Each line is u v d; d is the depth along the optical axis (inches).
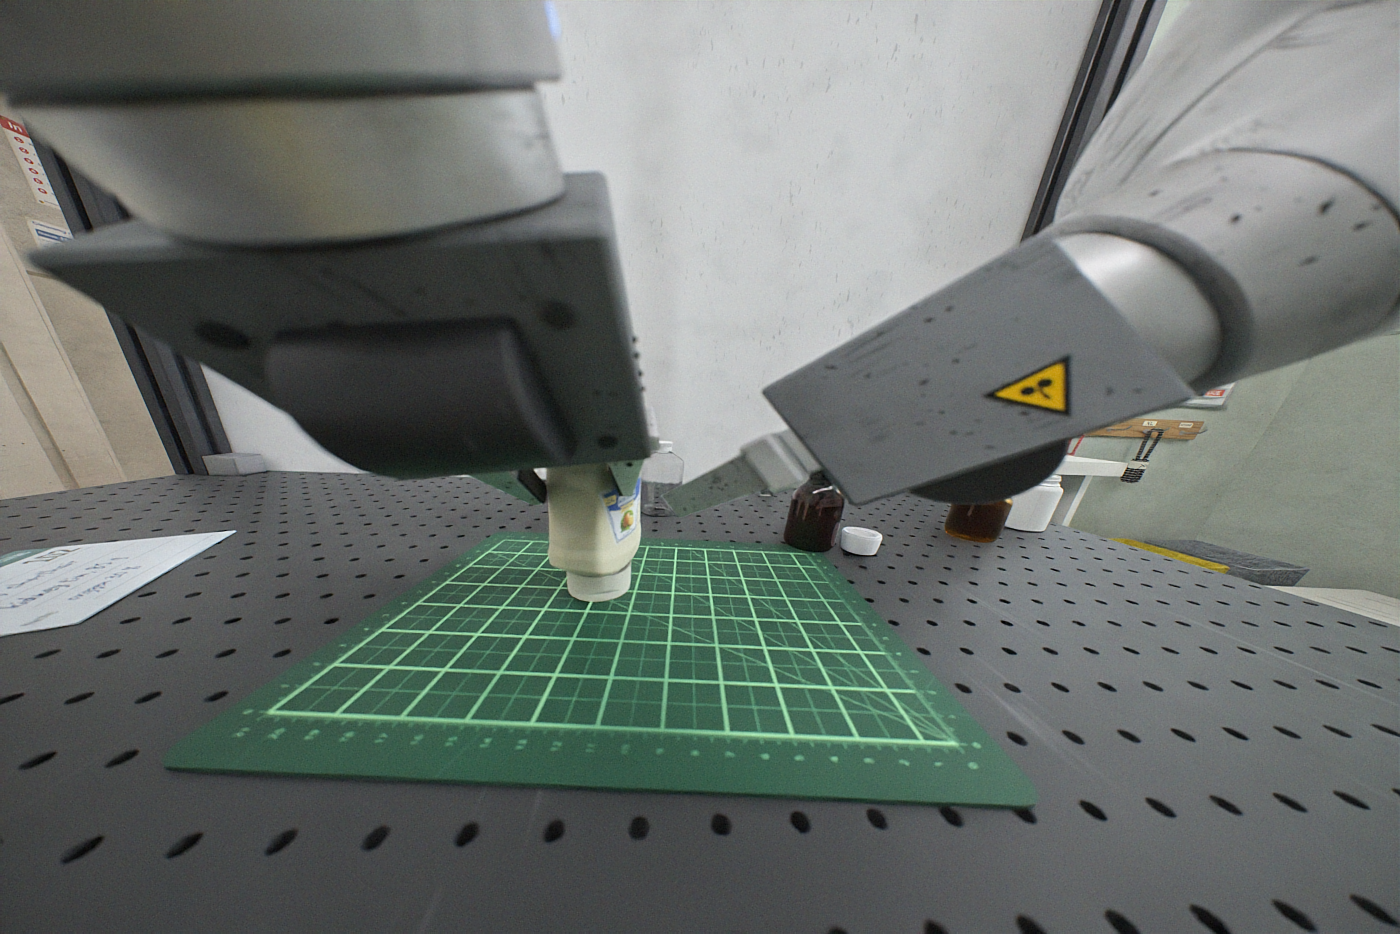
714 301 19.00
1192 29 3.65
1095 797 4.69
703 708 5.69
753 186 17.37
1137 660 7.49
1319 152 2.59
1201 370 3.47
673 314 19.01
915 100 16.59
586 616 7.97
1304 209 2.62
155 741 4.84
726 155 16.88
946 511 18.74
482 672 6.21
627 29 15.30
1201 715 6.12
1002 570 11.85
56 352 44.80
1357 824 4.51
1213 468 54.15
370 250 2.06
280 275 2.13
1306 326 2.91
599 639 7.22
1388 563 43.08
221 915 3.28
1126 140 4.14
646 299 18.90
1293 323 2.90
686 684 6.16
